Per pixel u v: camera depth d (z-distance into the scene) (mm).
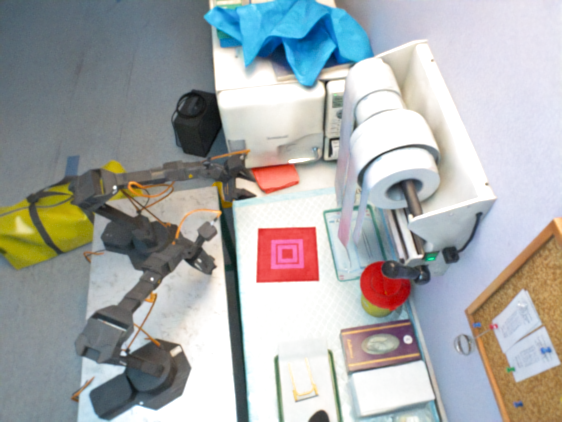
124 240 1572
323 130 1557
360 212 1010
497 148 782
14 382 2204
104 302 1512
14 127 3083
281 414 1272
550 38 610
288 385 1312
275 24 1455
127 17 3690
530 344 734
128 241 1570
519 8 670
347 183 1042
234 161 1331
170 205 1708
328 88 1404
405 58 1057
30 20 3697
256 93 1389
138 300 1078
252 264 1520
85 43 3530
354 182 963
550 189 651
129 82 3289
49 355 2269
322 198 1652
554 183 640
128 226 1418
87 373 1392
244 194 1400
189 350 1422
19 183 2834
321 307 1436
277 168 1704
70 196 2436
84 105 3177
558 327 655
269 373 1334
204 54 3432
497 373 864
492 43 756
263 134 1467
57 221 2356
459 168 874
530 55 658
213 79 3287
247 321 1417
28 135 3042
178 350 1414
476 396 1000
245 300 1453
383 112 969
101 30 3609
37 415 2124
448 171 928
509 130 737
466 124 886
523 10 661
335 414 1269
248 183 1697
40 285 2469
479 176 830
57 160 2924
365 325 1331
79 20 3683
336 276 1472
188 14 3693
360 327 1328
